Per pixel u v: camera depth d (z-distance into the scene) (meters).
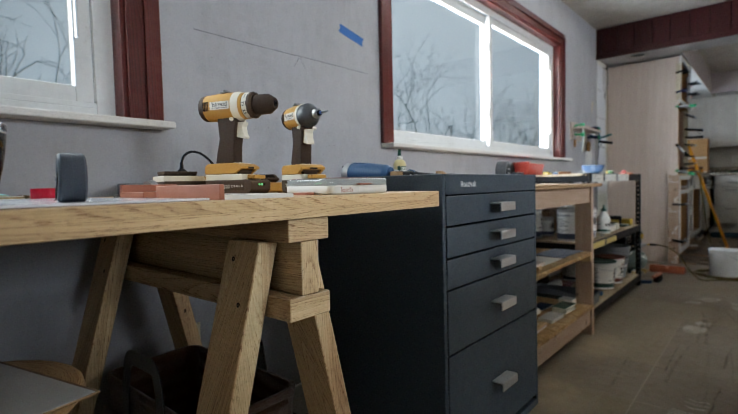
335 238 1.367
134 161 1.320
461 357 1.199
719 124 7.288
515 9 3.273
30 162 1.137
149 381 1.141
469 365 1.232
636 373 2.126
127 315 1.310
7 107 1.047
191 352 1.218
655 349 2.420
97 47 1.298
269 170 1.677
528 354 1.538
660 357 2.313
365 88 2.076
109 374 1.049
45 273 1.162
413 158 2.364
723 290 3.662
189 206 0.596
